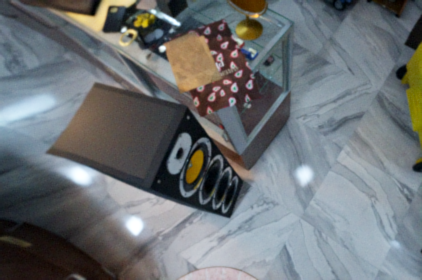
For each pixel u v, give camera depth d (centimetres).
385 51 223.9
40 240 140.9
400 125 200.7
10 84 189.4
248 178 178.4
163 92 147.2
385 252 168.6
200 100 91.1
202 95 91.8
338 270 163.0
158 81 149.6
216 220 167.9
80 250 146.3
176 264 157.1
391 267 165.7
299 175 181.7
